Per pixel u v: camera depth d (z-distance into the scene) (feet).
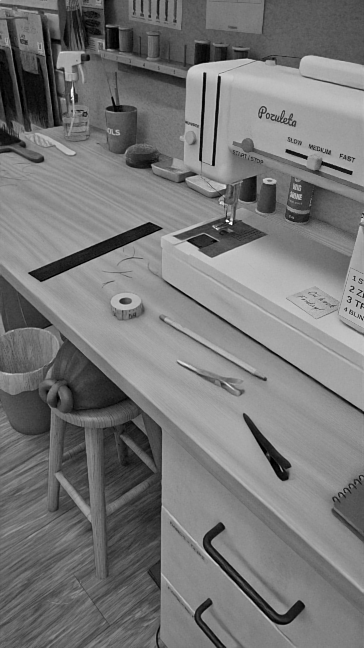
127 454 4.592
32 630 3.501
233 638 2.270
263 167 2.126
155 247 2.738
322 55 2.670
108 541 4.083
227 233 2.358
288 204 3.005
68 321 2.171
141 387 1.855
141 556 3.988
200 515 2.023
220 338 2.105
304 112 1.616
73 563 3.920
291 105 1.643
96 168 3.721
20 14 4.520
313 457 1.614
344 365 1.741
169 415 1.747
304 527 1.411
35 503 4.346
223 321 2.204
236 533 1.839
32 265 2.547
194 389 1.855
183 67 3.308
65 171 3.655
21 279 2.436
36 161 3.780
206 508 1.954
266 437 1.678
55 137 4.333
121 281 2.446
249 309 2.022
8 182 3.457
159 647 3.433
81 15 4.171
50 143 4.156
